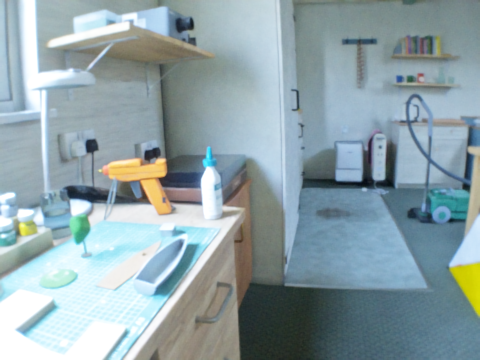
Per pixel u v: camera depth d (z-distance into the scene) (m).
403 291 1.613
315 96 3.958
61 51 0.988
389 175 3.922
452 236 2.197
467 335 1.198
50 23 0.924
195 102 1.679
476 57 3.304
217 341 0.698
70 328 0.368
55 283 0.467
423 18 3.379
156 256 0.524
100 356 0.314
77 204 0.835
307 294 1.691
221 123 1.670
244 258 1.587
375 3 3.493
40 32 0.889
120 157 1.361
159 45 1.118
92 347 0.328
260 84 1.572
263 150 1.646
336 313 1.504
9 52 0.865
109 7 1.217
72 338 0.349
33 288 0.458
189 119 1.710
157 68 1.647
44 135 0.776
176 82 1.680
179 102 1.702
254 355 1.270
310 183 3.983
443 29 3.343
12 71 0.884
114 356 0.323
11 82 0.887
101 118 1.225
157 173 0.766
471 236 1.537
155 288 0.442
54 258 0.564
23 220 0.579
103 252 0.589
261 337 1.381
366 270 1.871
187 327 0.534
